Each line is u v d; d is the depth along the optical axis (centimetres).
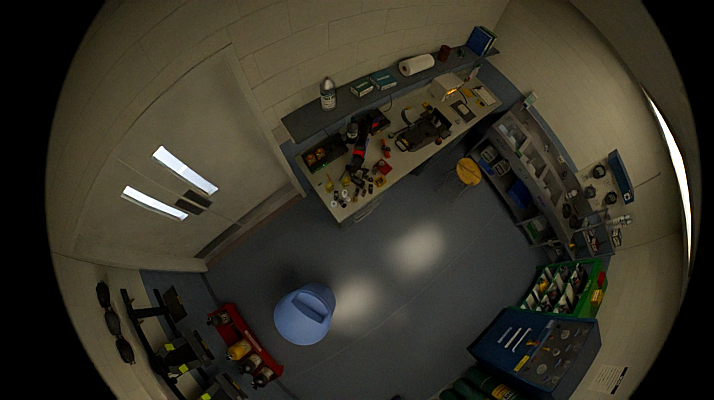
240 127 120.7
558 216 195.7
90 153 23.8
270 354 189.4
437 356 211.1
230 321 185.2
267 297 214.9
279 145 145.7
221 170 137.0
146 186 80.8
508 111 235.5
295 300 143.7
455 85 204.0
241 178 164.6
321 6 70.7
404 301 233.1
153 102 46.5
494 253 263.1
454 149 306.9
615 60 66.3
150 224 101.1
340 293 228.7
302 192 241.7
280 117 122.4
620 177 112.2
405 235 258.8
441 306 234.5
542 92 178.6
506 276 253.9
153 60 34.2
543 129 205.4
